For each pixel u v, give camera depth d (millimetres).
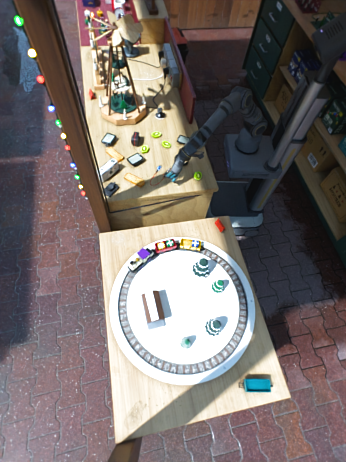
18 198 2248
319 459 1575
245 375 1057
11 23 3440
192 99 1435
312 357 1826
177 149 1466
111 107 1509
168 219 1538
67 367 1691
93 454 1507
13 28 3396
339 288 2077
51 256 2030
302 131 1405
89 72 1729
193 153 1190
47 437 1528
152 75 1764
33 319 1810
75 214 2215
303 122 1356
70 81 699
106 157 1402
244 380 1014
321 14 2227
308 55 2406
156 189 1328
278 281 2069
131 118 1495
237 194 2124
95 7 2103
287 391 1042
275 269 2113
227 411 996
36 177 2363
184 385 1025
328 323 1943
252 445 1576
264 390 1011
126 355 1044
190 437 1571
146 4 1860
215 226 1369
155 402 993
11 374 1655
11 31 3363
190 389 1020
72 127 811
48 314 1832
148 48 1907
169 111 1609
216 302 1168
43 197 2271
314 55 2412
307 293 2039
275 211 2379
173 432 1576
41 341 1751
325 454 1588
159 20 1824
